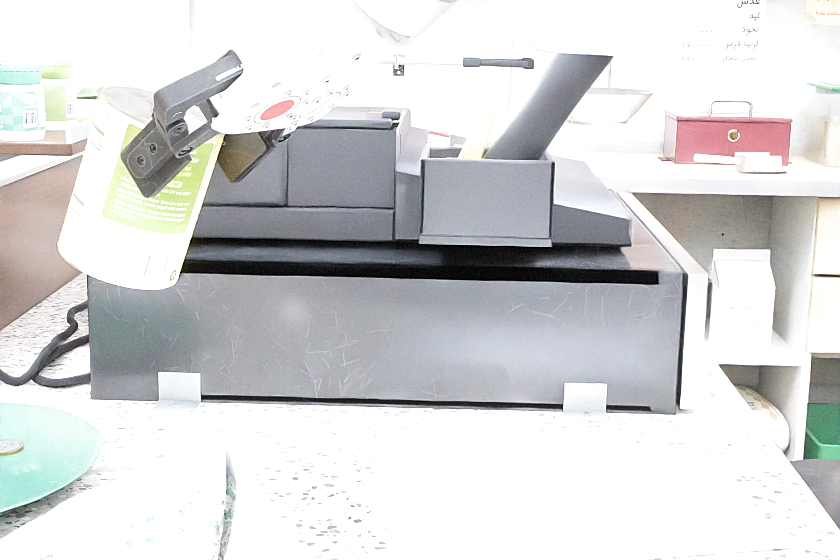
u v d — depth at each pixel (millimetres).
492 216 849
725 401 939
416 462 801
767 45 2978
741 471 796
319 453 814
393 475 774
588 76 854
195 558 382
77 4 3002
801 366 2724
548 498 472
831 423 3074
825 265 2653
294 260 894
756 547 681
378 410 902
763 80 2995
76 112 1388
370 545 677
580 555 439
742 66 2988
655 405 903
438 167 843
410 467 792
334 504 731
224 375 907
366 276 889
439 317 894
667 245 989
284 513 717
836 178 2618
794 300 2791
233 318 898
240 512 370
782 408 2870
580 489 758
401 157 987
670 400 902
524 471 514
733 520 717
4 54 3032
